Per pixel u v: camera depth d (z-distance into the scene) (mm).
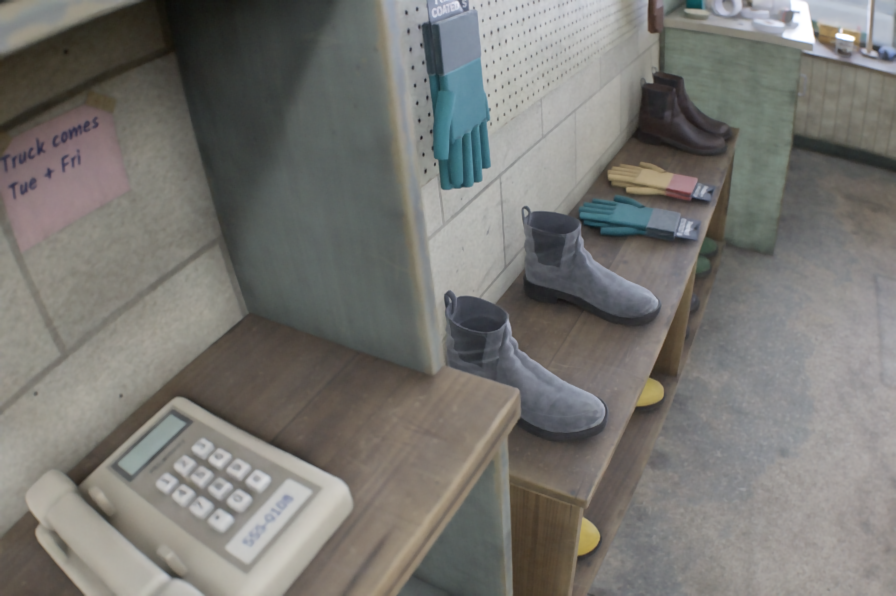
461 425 494
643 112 1800
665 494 1450
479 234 1106
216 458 429
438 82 742
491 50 937
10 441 416
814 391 1651
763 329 1913
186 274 567
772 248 2247
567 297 1187
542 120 1240
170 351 569
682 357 1710
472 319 1005
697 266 2002
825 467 1419
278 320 626
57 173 414
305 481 414
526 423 942
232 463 432
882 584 1091
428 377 544
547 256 1153
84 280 464
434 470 458
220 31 440
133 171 484
